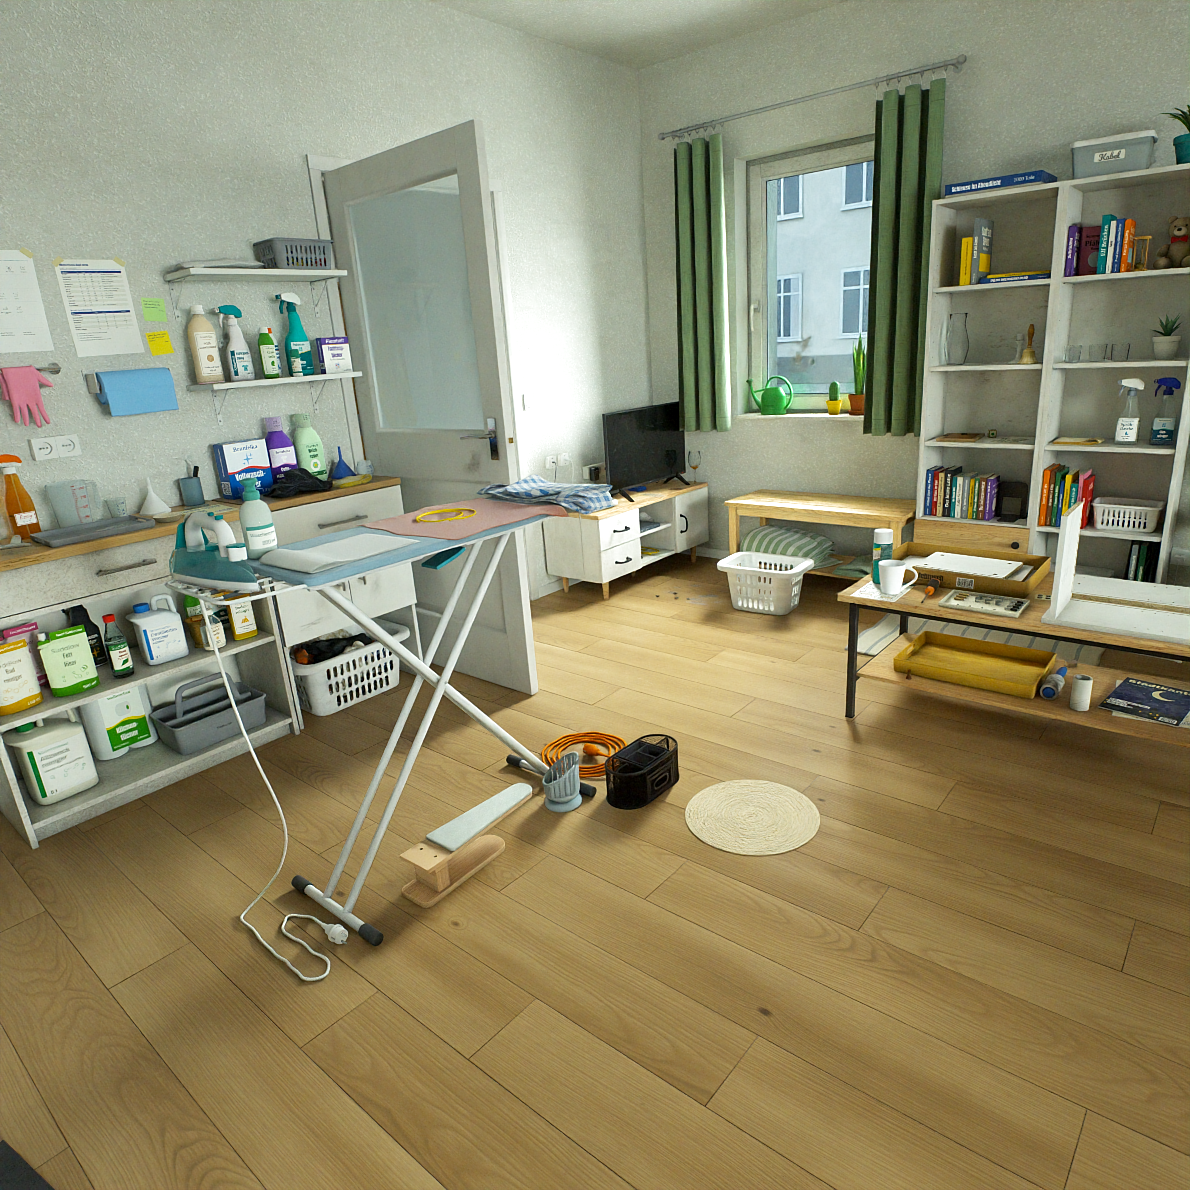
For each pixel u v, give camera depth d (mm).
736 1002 1616
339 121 3063
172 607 2631
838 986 1637
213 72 2686
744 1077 1448
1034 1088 1379
